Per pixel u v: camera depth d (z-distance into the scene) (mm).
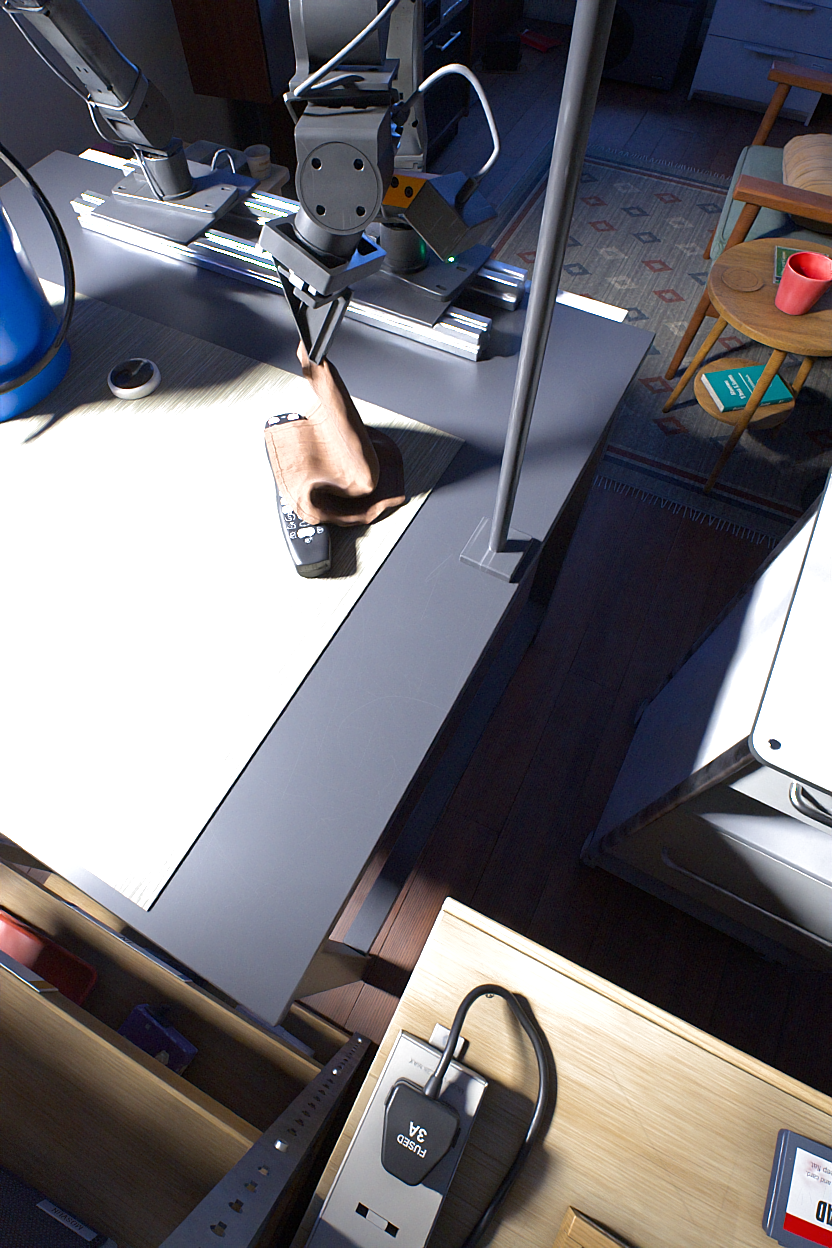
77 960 841
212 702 621
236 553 703
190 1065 812
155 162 904
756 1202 433
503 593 674
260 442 781
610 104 2989
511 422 526
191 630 659
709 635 1125
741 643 888
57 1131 478
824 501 752
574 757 1498
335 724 609
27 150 1646
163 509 735
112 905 537
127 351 868
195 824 566
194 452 776
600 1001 495
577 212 2551
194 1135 476
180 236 920
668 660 1610
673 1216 431
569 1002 495
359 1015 1260
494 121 434
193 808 572
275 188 1809
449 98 2613
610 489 1875
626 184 2644
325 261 535
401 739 601
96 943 882
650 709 1378
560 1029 487
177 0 1671
